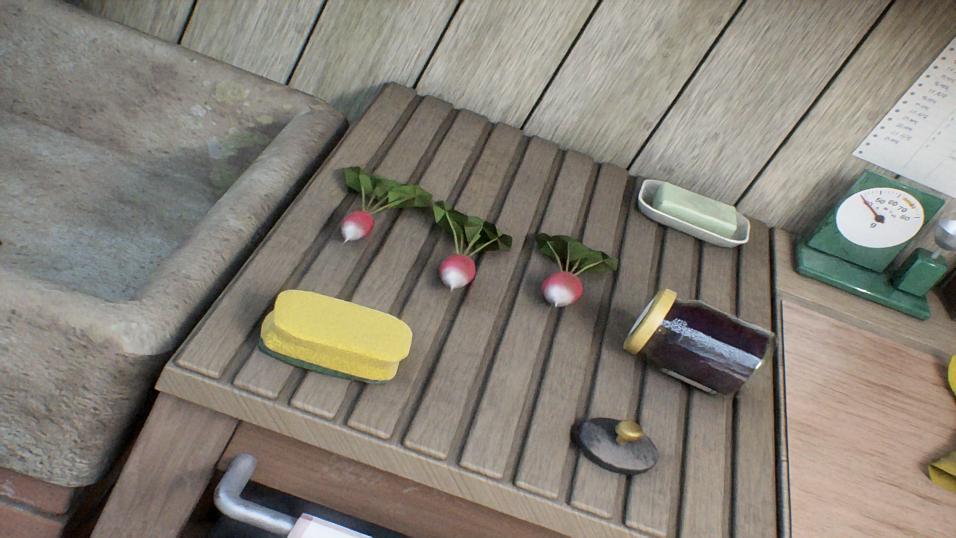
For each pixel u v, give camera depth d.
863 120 1.304
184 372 0.847
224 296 0.933
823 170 1.342
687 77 1.306
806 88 1.294
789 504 0.955
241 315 0.912
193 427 0.896
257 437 0.897
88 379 0.890
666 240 1.259
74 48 1.244
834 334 1.212
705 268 1.236
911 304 1.308
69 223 1.175
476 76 1.338
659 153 1.359
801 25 1.257
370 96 1.369
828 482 0.995
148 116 1.274
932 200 1.287
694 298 1.189
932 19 1.235
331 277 0.993
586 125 1.353
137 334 0.876
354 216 1.041
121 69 1.250
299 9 1.325
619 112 1.339
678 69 1.302
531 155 1.314
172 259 0.970
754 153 1.343
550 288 1.053
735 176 1.361
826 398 1.104
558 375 0.990
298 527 0.861
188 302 0.923
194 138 1.281
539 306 1.067
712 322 1.013
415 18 1.311
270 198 1.081
